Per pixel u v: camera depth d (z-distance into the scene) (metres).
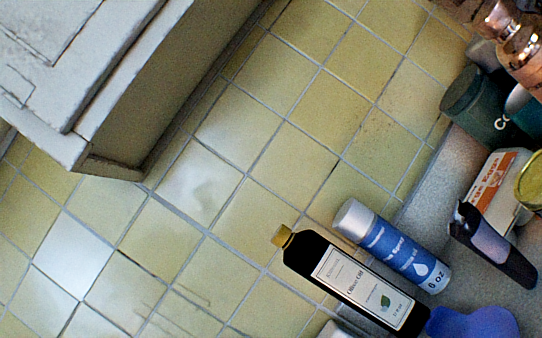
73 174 0.659
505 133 0.583
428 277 0.595
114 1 0.359
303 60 0.694
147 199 0.666
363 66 0.701
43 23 0.353
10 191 0.650
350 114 0.694
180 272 0.663
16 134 0.653
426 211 0.674
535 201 0.360
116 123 0.443
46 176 0.655
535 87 0.358
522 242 0.481
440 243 0.673
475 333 0.447
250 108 0.684
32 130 0.367
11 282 0.640
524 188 0.387
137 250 0.659
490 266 0.519
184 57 0.516
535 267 0.427
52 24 0.354
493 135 0.594
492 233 0.400
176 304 0.658
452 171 0.682
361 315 0.657
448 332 0.502
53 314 0.642
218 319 0.662
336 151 0.689
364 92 0.698
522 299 0.416
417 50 0.710
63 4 0.356
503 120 0.577
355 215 0.592
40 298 0.642
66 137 0.369
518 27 0.340
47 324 0.640
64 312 0.643
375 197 0.689
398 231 0.607
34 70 0.350
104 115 0.373
